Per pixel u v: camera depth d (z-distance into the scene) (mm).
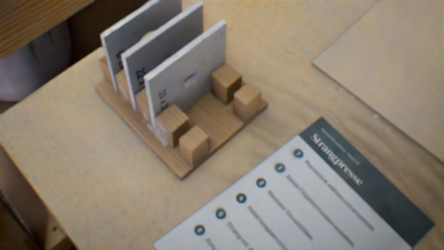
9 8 563
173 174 511
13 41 595
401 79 574
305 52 606
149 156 524
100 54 607
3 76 1055
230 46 613
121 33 507
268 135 538
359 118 549
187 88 521
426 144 522
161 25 548
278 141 533
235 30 629
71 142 534
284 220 479
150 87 469
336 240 466
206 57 513
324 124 544
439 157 512
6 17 567
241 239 468
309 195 494
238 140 535
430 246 459
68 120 551
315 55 603
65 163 519
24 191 1007
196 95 544
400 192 494
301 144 530
